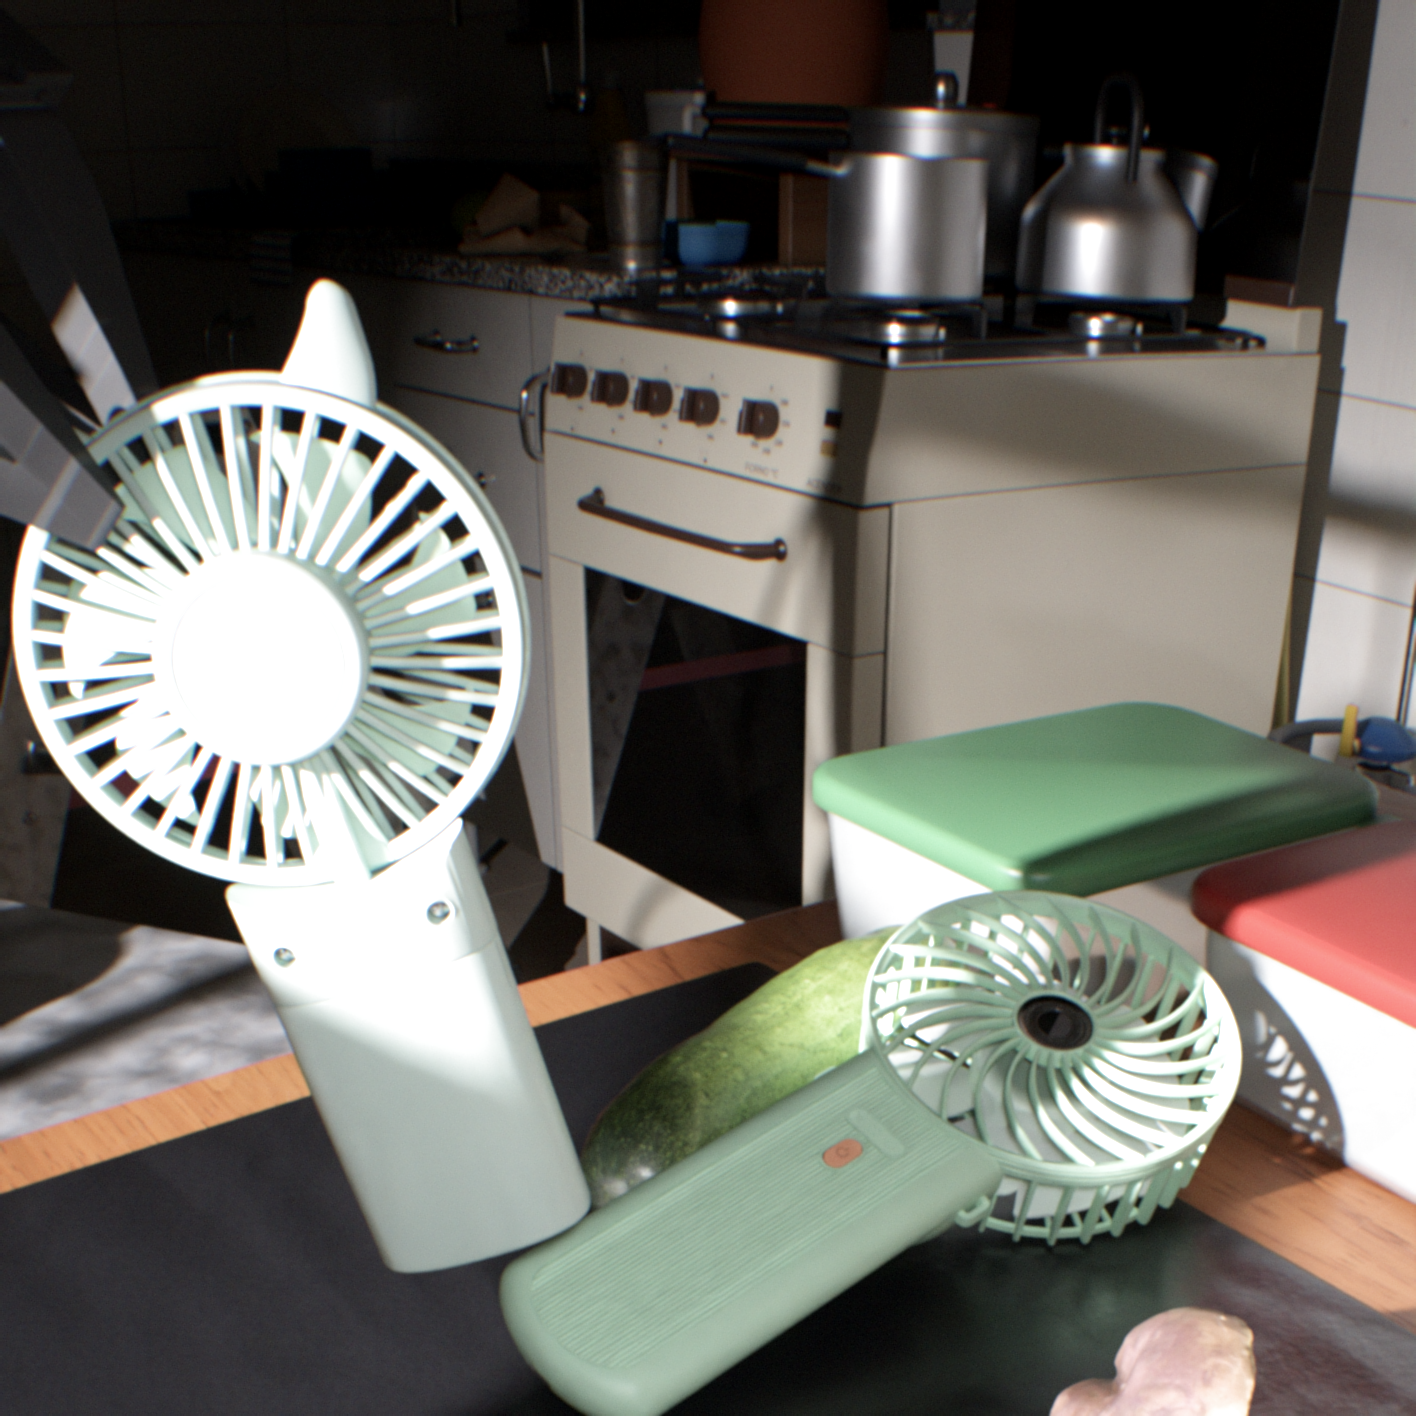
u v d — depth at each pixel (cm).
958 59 203.7
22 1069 74.9
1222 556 178.9
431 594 31.8
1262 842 59.4
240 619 29.9
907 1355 45.4
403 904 32.9
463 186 288.8
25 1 254.7
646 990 62.5
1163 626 178.3
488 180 282.7
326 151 255.7
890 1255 45.4
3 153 28.4
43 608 171.1
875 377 144.1
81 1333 44.9
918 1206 45.4
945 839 56.6
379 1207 36.5
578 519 181.0
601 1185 46.9
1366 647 192.7
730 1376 44.5
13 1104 72.4
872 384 144.6
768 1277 43.4
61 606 30.3
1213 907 53.4
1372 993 49.6
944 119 168.2
